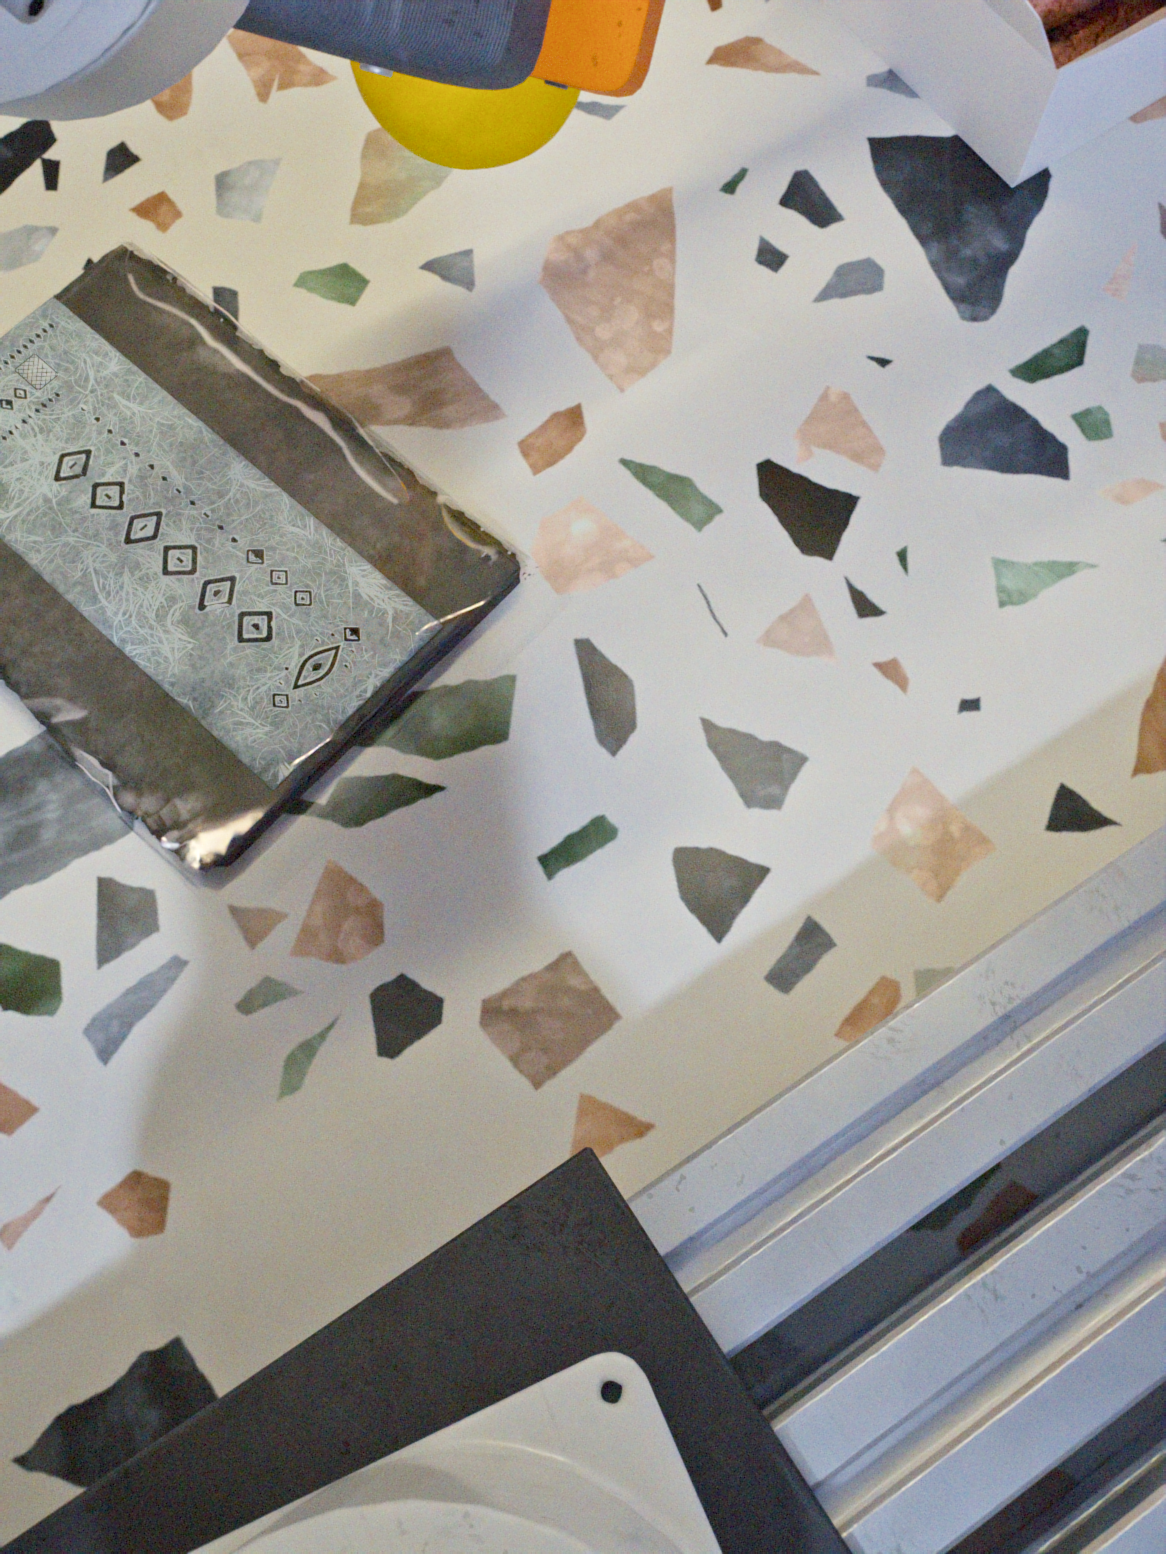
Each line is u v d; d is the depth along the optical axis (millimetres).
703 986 368
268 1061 365
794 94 472
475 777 390
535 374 436
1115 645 399
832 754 390
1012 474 419
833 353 435
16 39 152
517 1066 362
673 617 406
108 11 160
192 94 479
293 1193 353
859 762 389
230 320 446
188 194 464
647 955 372
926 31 436
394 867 382
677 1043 363
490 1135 357
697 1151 316
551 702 397
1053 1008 331
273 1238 349
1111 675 396
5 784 393
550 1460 283
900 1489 290
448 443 428
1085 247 447
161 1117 360
